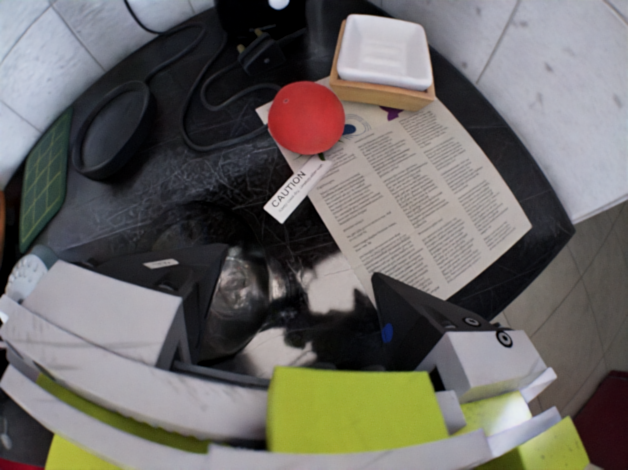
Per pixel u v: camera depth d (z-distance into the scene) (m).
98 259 0.228
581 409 0.768
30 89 0.212
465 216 0.219
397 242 0.216
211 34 0.307
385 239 0.217
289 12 0.263
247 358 0.200
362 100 0.242
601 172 0.149
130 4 0.238
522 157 0.232
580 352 0.871
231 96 0.266
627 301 0.887
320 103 0.181
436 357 0.072
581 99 0.135
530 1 0.117
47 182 0.263
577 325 0.914
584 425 0.624
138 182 0.247
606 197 0.152
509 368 0.060
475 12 0.183
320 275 0.214
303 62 0.274
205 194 0.237
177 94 0.276
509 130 0.241
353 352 0.197
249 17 0.250
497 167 0.230
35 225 0.245
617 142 0.117
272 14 0.254
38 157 0.283
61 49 0.210
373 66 0.238
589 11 0.070
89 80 0.307
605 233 1.017
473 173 0.228
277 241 0.222
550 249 0.206
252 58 0.249
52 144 0.284
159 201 0.239
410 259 0.212
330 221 0.223
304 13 0.288
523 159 0.232
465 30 0.214
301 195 0.228
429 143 0.238
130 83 0.264
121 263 0.066
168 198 0.239
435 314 0.092
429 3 0.227
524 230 0.212
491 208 0.219
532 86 0.183
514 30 0.158
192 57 0.295
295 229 0.224
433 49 0.276
